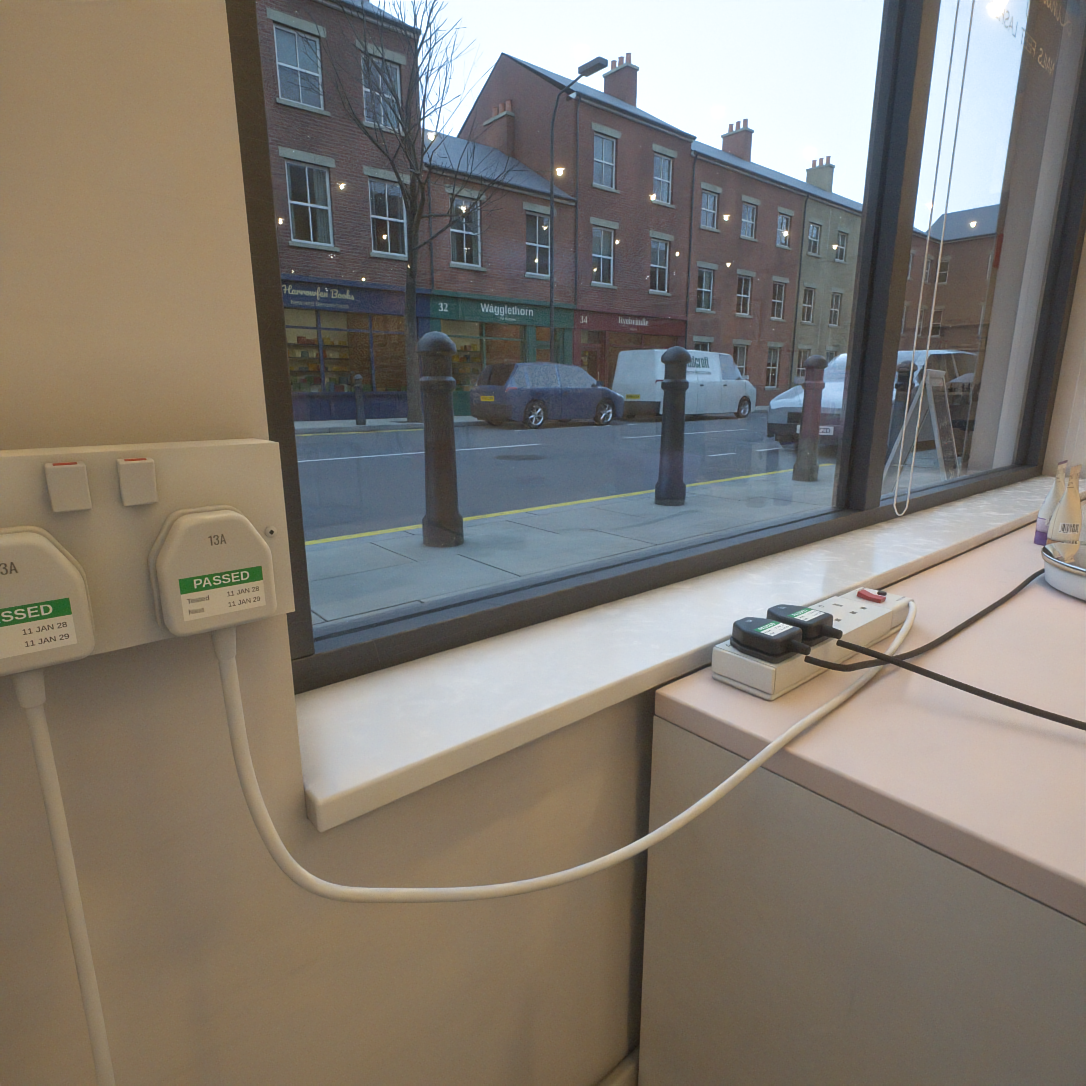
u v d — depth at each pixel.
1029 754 0.472
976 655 0.645
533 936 0.559
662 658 0.584
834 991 0.479
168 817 0.348
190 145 0.301
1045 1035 0.376
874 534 1.074
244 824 0.376
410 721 0.474
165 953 0.360
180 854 0.355
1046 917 0.366
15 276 0.270
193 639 0.340
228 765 0.364
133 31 0.280
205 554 0.282
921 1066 0.436
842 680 0.591
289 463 0.483
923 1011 0.430
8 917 0.309
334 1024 0.442
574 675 0.550
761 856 0.512
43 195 0.271
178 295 0.308
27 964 0.318
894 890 0.432
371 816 0.431
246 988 0.395
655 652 0.597
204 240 0.311
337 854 0.419
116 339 0.296
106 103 0.279
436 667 0.566
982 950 0.395
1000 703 0.513
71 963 0.330
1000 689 0.573
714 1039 0.583
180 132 0.297
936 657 0.641
